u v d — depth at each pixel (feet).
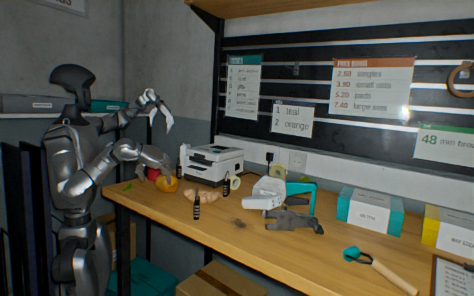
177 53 5.461
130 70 6.411
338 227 2.722
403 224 2.927
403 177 3.193
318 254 2.197
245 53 4.372
